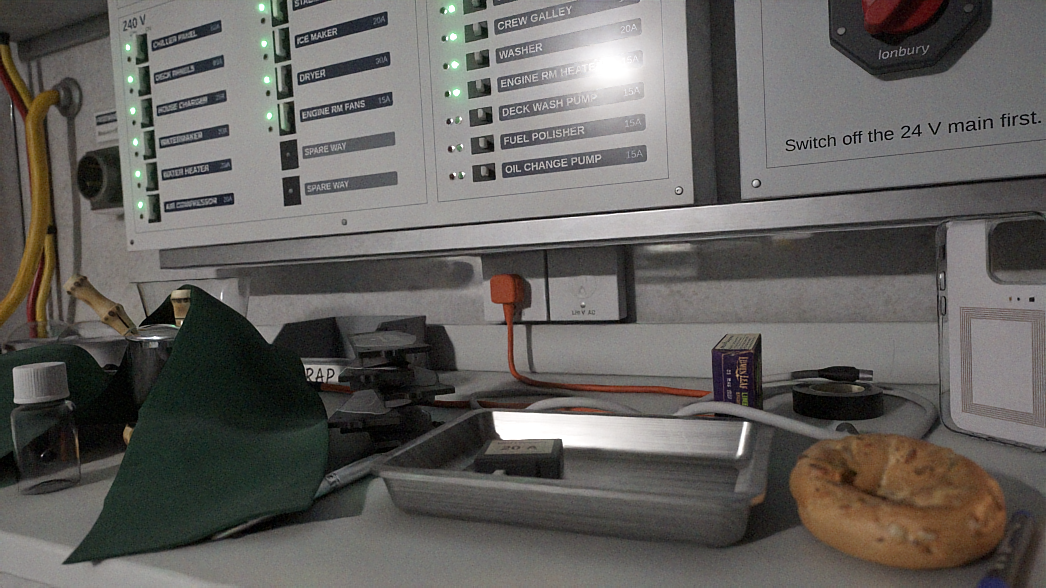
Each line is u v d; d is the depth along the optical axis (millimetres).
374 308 944
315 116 787
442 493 356
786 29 556
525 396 685
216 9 848
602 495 315
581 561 307
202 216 885
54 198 1266
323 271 981
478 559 315
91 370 646
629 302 777
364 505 394
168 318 591
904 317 654
